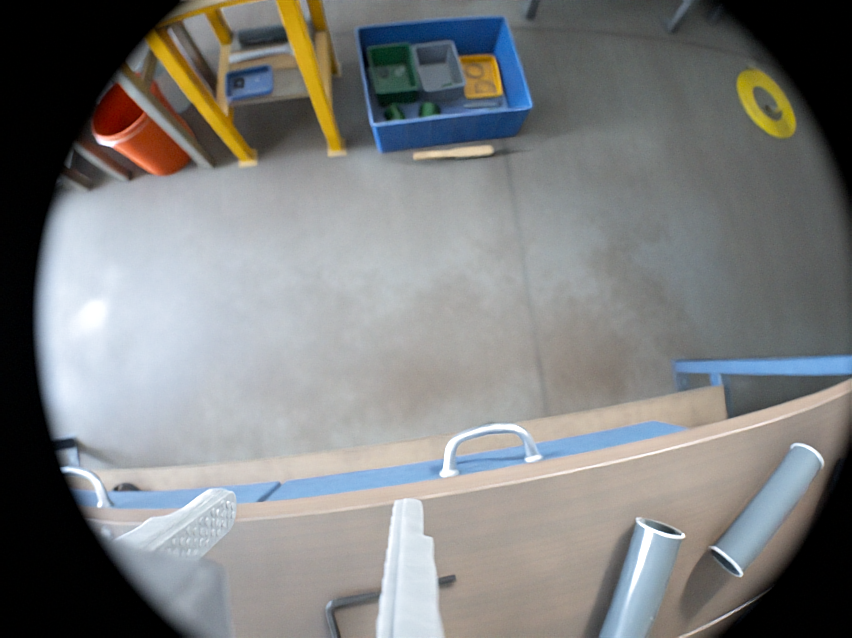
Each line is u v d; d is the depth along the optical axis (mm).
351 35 1243
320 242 1143
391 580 92
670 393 1201
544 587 249
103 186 1088
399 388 1115
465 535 248
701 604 258
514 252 1203
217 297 1091
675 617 255
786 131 1395
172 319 1068
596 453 290
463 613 241
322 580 235
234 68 960
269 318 1100
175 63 689
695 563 262
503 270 1192
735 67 1427
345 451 873
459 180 1214
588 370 1181
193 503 125
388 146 1161
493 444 911
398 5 1279
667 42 1393
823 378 1282
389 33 1109
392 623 75
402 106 1222
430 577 93
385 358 1121
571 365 1177
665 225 1274
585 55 1332
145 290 1068
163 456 1017
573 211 1242
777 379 1254
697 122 1351
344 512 242
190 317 1075
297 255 1131
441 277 1168
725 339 1247
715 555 260
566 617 248
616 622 229
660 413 964
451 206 1200
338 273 1137
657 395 1195
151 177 1110
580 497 260
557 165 1257
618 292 1224
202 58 1023
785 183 1371
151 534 96
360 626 233
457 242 1187
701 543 264
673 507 266
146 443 1015
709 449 274
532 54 1307
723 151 1348
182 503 360
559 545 254
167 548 97
